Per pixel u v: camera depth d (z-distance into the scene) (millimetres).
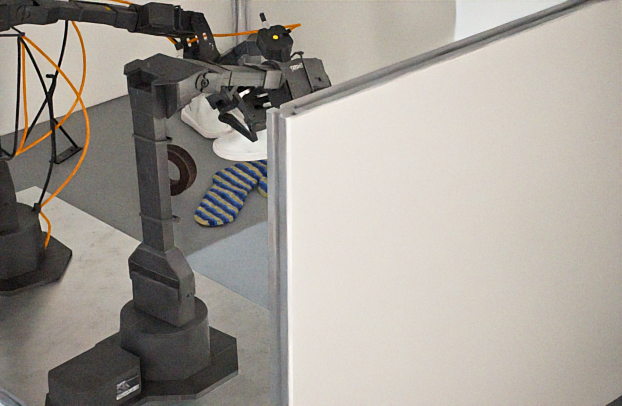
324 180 1591
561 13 1808
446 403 1883
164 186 2102
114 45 3113
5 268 2438
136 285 2201
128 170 2850
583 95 1875
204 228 2643
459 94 1703
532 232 1894
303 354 1659
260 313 2370
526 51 1764
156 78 2046
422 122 1673
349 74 3146
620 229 2038
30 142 2960
